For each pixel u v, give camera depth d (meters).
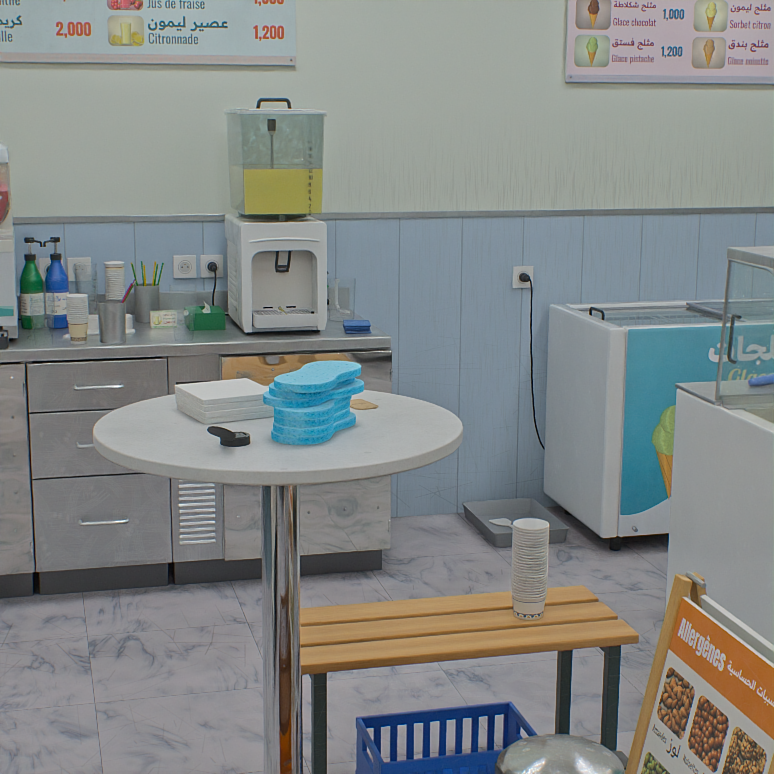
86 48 4.939
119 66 4.995
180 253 5.181
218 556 4.773
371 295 5.391
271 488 2.486
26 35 4.882
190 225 5.169
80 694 3.935
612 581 4.878
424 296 5.443
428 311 5.460
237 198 4.789
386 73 5.231
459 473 5.629
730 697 2.208
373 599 4.689
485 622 3.284
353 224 5.317
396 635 3.206
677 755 2.332
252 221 4.722
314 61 5.158
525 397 5.632
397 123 5.280
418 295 5.437
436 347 5.497
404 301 5.428
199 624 4.458
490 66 5.322
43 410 4.509
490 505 5.627
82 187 5.048
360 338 4.718
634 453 5.076
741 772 2.145
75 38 4.923
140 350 4.546
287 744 2.587
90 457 4.577
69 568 4.656
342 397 2.436
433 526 5.483
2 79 4.909
